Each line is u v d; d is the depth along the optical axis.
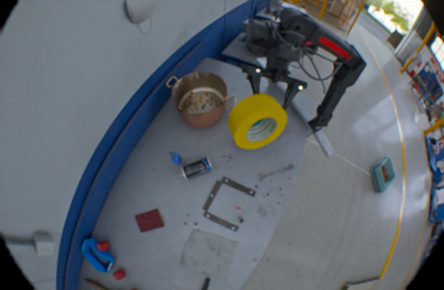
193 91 0.759
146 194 0.549
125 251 0.427
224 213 0.526
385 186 1.020
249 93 0.759
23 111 0.122
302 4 3.421
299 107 0.704
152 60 0.539
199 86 0.750
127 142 0.570
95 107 0.378
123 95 0.483
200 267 0.425
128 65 0.438
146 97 0.617
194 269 0.420
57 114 0.241
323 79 0.272
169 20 0.488
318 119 0.572
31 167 0.164
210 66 0.846
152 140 0.650
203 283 0.390
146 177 0.579
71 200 0.339
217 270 0.420
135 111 0.586
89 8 0.182
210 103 0.727
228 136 0.659
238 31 1.245
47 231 0.190
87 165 0.412
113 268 0.373
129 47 0.398
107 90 0.400
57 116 0.243
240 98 0.744
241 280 0.397
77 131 0.332
